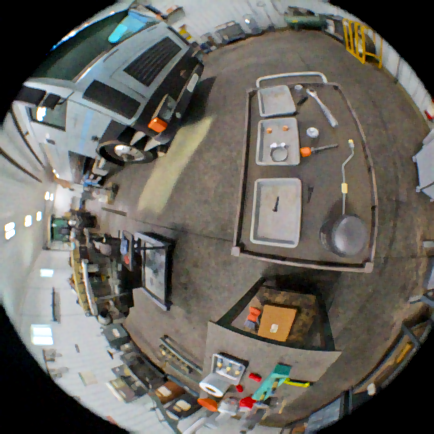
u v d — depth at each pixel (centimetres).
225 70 194.0
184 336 162.2
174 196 198.3
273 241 40.4
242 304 70.9
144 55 70.6
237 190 147.5
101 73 45.6
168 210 201.7
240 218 47.4
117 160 240.1
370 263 22.5
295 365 27.1
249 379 33.6
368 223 26.5
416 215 38.7
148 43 62.1
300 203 36.1
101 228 457.7
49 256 476.6
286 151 41.5
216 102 185.6
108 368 116.7
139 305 236.7
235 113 162.4
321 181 36.1
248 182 49.0
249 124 50.8
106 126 106.4
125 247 101.3
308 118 38.6
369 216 26.5
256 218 43.9
